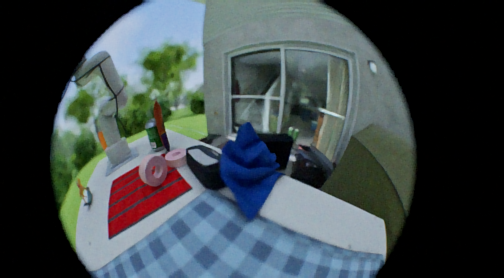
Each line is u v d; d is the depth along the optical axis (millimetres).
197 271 69
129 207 131
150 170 166
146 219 123
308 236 99
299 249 84
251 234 114
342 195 389
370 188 161
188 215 138
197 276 63
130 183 188
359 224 73
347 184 377
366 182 201
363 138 302
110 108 161
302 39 527
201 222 129
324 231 99
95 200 101
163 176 205
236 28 870
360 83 349
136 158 302
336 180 537
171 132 551
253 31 805
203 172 175
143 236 95
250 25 723
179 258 80
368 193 165
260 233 114
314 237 97
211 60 1631
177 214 138
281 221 133
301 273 54
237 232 117
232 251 95
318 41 397
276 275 62
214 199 167
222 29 966
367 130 285
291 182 204
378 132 172
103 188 148
